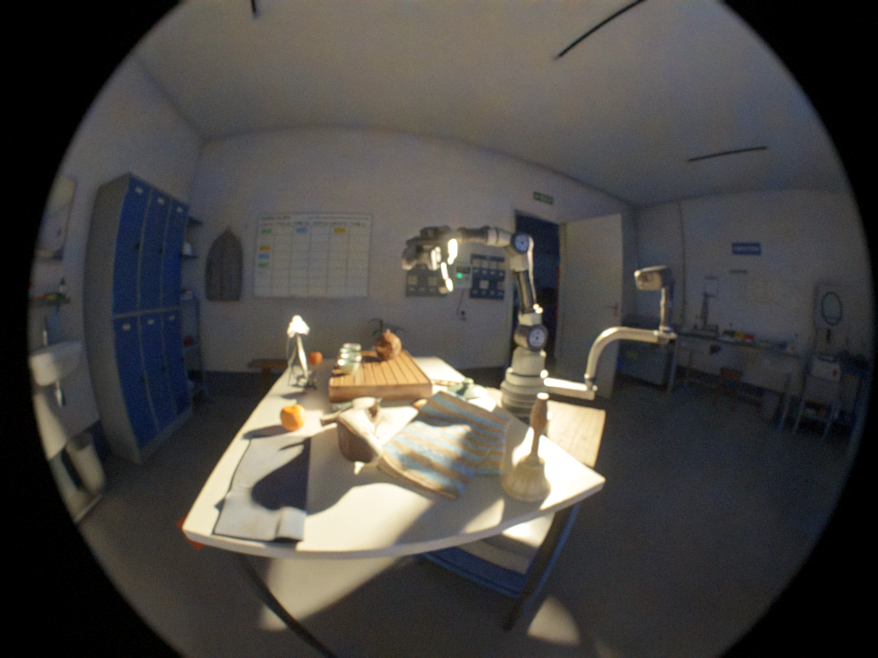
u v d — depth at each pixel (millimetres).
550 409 906
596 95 1402
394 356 991
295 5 480
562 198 3105
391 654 352
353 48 1052
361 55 1145
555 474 400
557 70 1237
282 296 2152
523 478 352
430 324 2725
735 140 1003
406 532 272
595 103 1511
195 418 1482
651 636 240
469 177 2657
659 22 391
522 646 386
